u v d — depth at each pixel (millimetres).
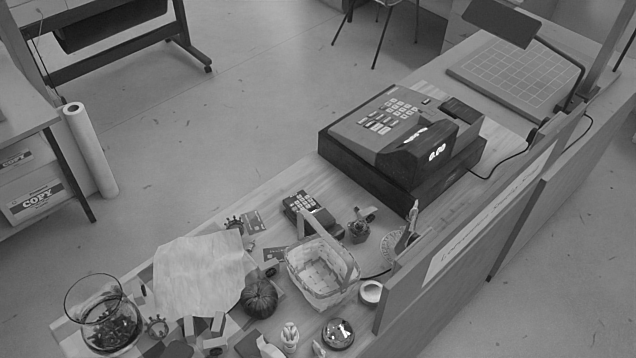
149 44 3311
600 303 2371
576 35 2508
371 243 1463
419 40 3830
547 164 1620
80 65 3048
